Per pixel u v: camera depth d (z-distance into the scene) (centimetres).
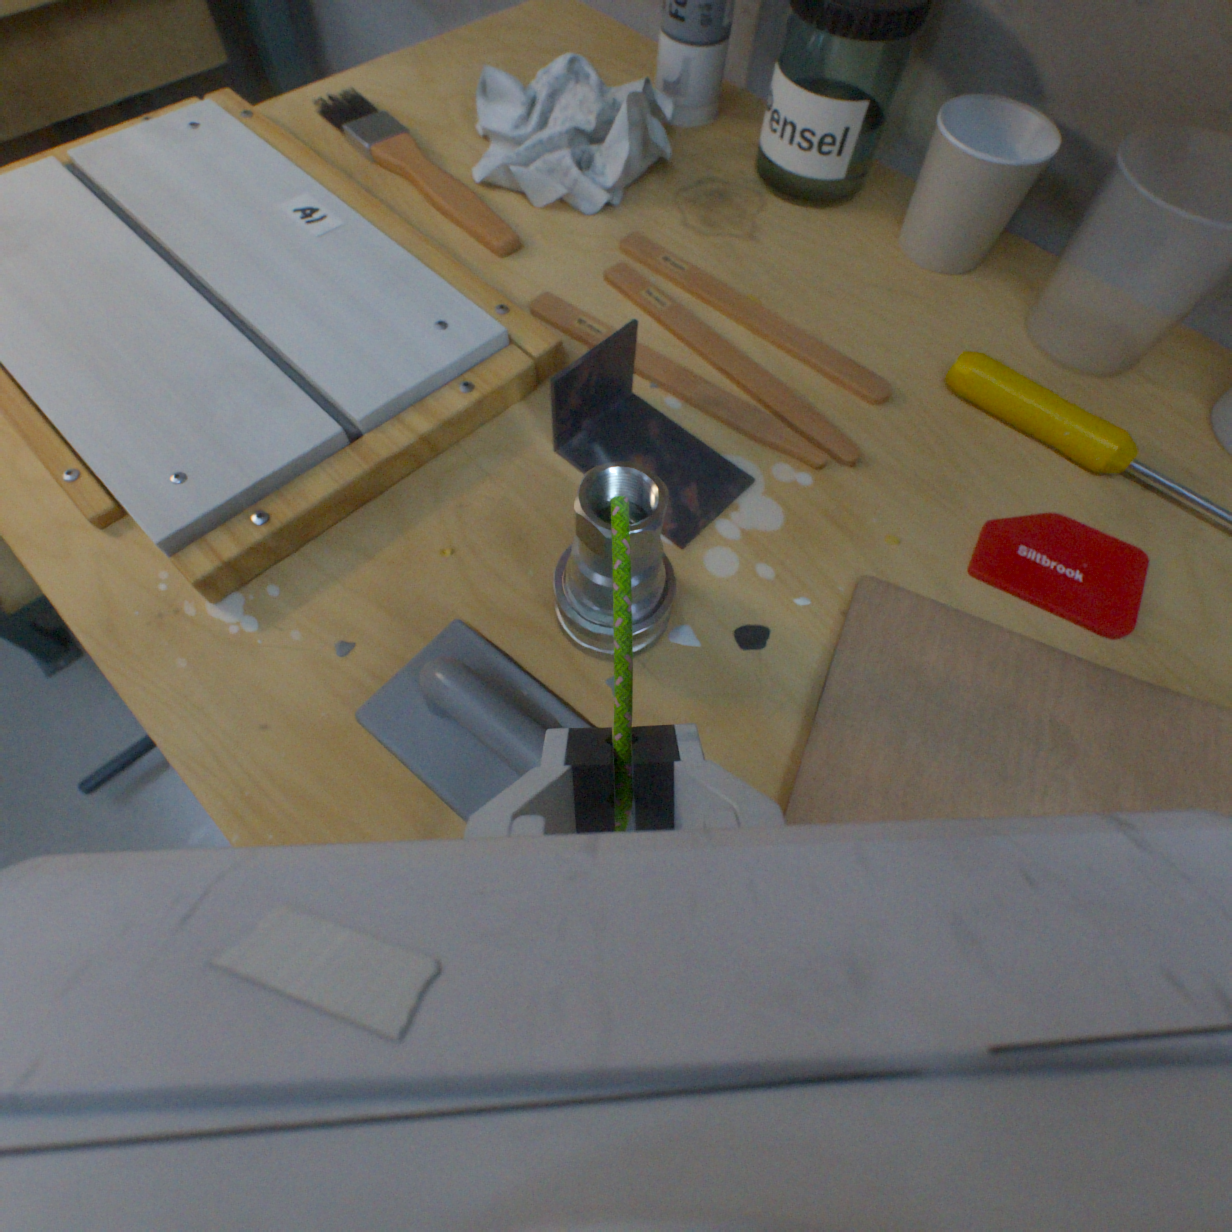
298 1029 7.5
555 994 7.7
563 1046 7.2
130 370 33.6
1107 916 8.5
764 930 8.5
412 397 34.6
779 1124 6.6
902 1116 6.7
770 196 48.0
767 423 37.1
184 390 33.2
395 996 7.7
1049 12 39.6
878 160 51.4
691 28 46.3
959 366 38.2
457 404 34.7
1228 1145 6.3
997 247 46.7
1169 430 39.4
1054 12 39.5
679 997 7.7
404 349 35.3
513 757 23.2
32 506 32.8
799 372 39.9
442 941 8.5
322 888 9.4
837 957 8.1
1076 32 39.3
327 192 41.1
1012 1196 6.0
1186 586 34.3
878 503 35.7
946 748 29.0
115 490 30.3
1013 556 33.9
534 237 44.5
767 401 37.9
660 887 9.2
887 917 8.6
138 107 163.5
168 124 43.5
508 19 58.0
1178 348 42.8
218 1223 6.0
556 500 34.6
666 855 9.8
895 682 30.4
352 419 33.6
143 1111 6.9
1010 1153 6.3
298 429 32.4
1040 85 41.9
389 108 50.6
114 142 42.3
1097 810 28.1
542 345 37.0
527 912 8.9
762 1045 7.1
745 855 9.7
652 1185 6.2
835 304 43.0
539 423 37.0
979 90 44.3
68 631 125.6
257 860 10.0
